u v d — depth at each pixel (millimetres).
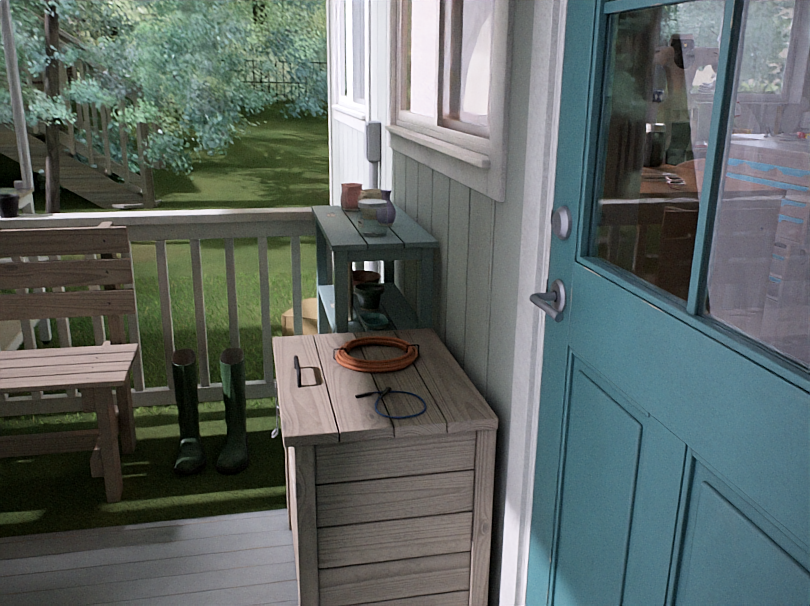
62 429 2908
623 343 1157
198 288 2826
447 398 1749
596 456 1279
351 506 1667
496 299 1742
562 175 1351
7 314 2480
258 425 2958
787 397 802
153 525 2298
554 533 1481
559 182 1366
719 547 942
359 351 2041
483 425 1648
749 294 1879
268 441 2830
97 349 2541
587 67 1231
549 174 1402
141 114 5266
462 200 1982
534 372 1521
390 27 2761
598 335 1241
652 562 1102
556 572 1501
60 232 2438
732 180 1962
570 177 1318
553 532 1485
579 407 1338
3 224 2595
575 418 1357
